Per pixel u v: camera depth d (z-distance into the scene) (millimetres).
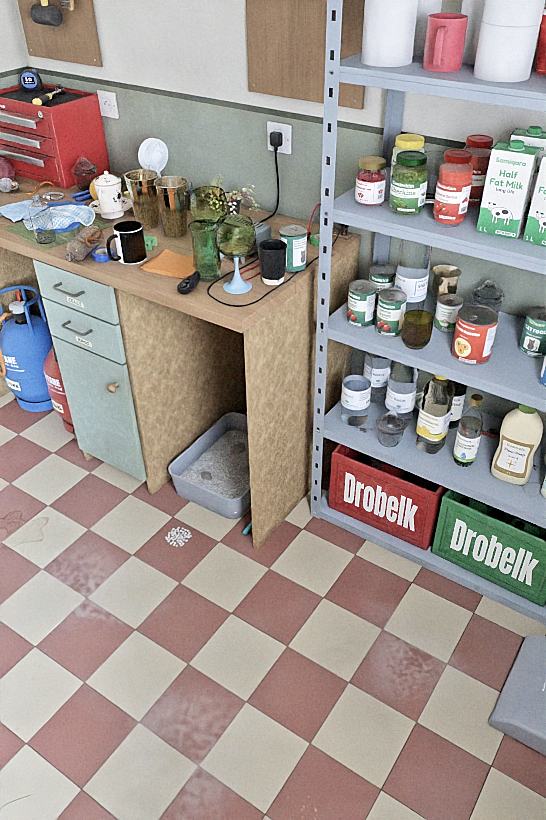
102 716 1811
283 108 2018
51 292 2107
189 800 1645
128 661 1937
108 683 1885
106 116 2432
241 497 2283
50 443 2684
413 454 2017
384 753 1729
